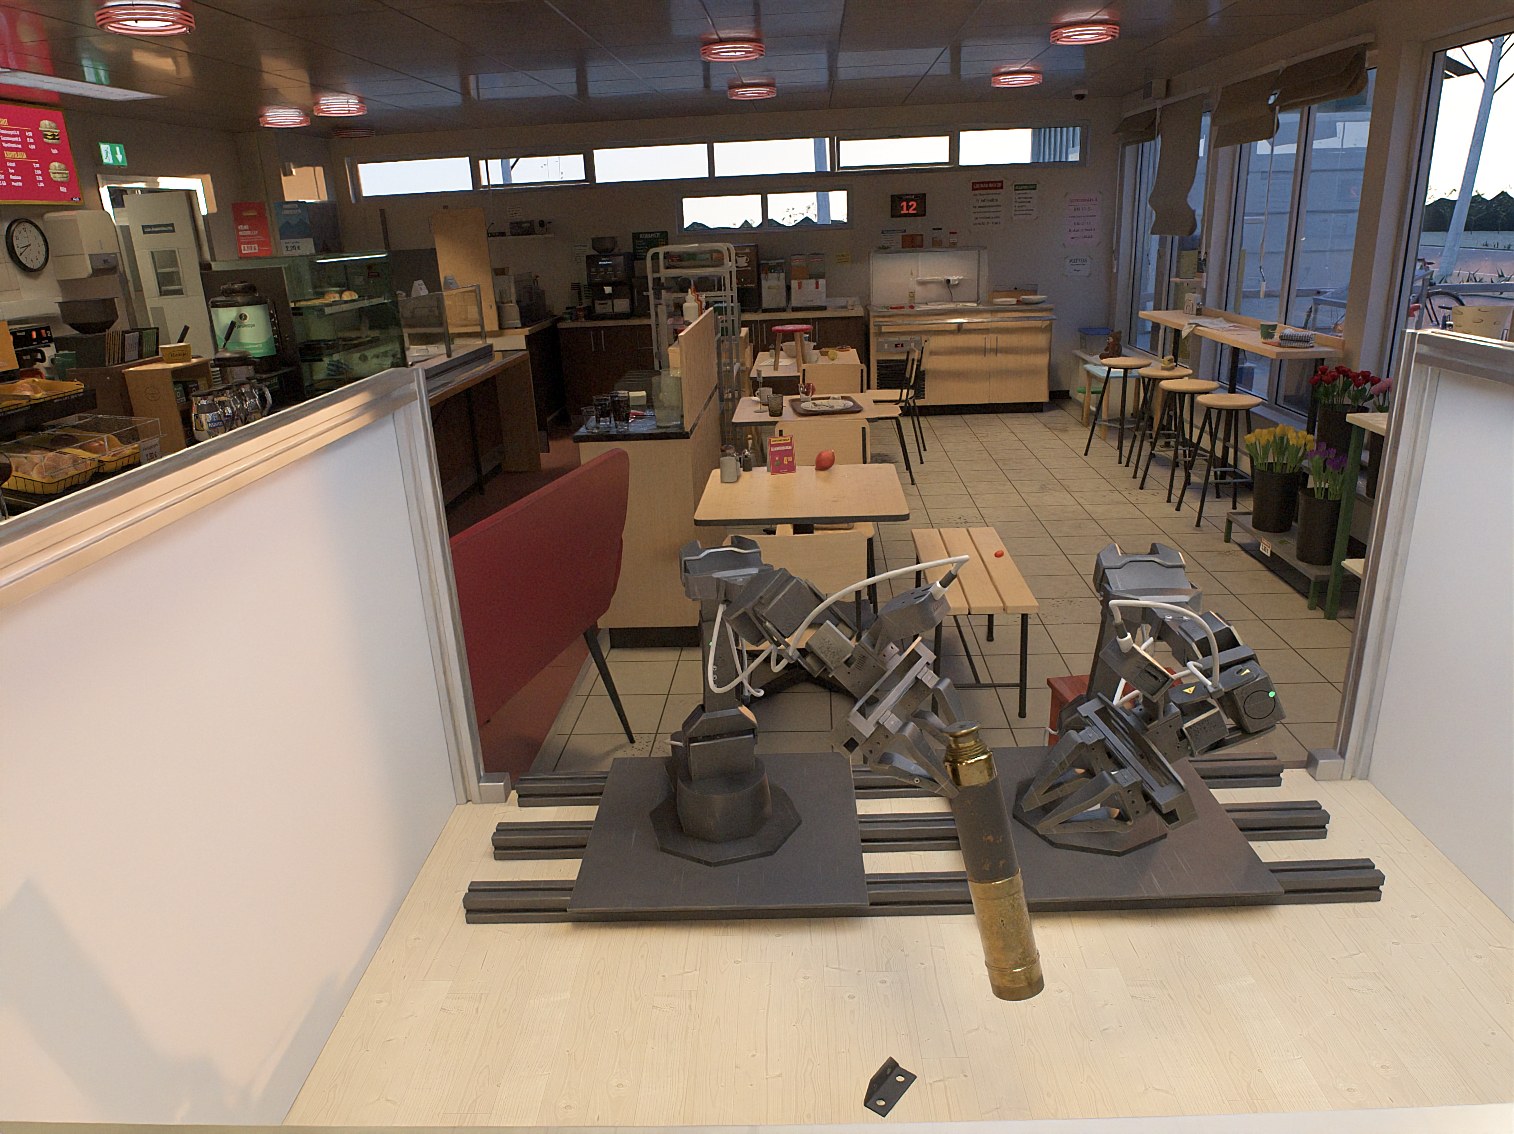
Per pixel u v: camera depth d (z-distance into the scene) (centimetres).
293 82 555.1
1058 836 134.7
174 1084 84.5
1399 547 141.3
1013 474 658.7
